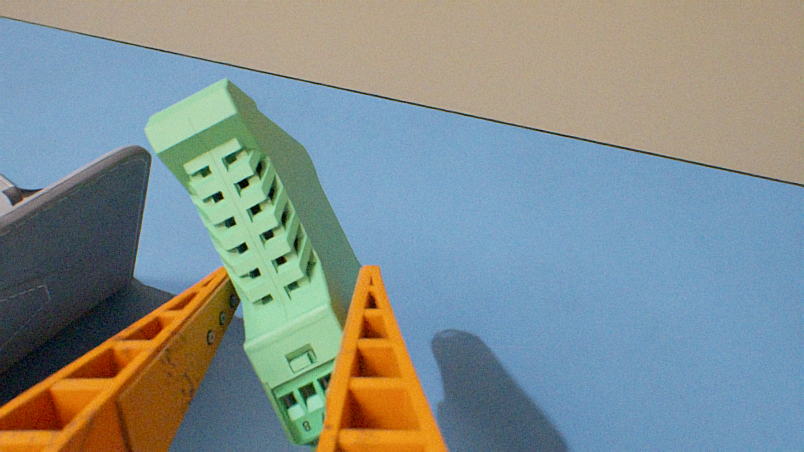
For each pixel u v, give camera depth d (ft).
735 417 0.898
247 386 0.983
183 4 1.663
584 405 0.926
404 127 1.475
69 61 1.815
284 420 0.449
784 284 1.069
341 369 0.337
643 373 0.959
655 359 0.976
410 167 1.363
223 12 1.619
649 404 0.921
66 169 1.430
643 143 1.340
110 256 0.889
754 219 1.187
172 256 1.204
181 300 0.450
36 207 0.567
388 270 1.145
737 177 1.277
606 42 1.223
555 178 1.308
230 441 0.916
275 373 0.450
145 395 0.344
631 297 1.067
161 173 1.399
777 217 1.187
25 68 1.799
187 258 1.198
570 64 1.289
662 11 1.137
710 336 1.001
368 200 1.291
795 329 1.001
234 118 0.467
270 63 1.671
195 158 0.479
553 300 1.072
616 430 0.894
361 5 1.416
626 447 0.875
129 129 1.536
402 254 1.173
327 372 0.452
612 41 1.217
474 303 1.077
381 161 1.384
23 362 1.041
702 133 1.265
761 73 1.136
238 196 0.477
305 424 0.454
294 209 0.496
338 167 1.378
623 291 1.078
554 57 1.294
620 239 1.169
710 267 1.106
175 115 0.467
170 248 1.221
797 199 1.220
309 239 0.496
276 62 1.658
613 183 1.286
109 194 0.670
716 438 0.877
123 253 0.928
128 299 1.130
